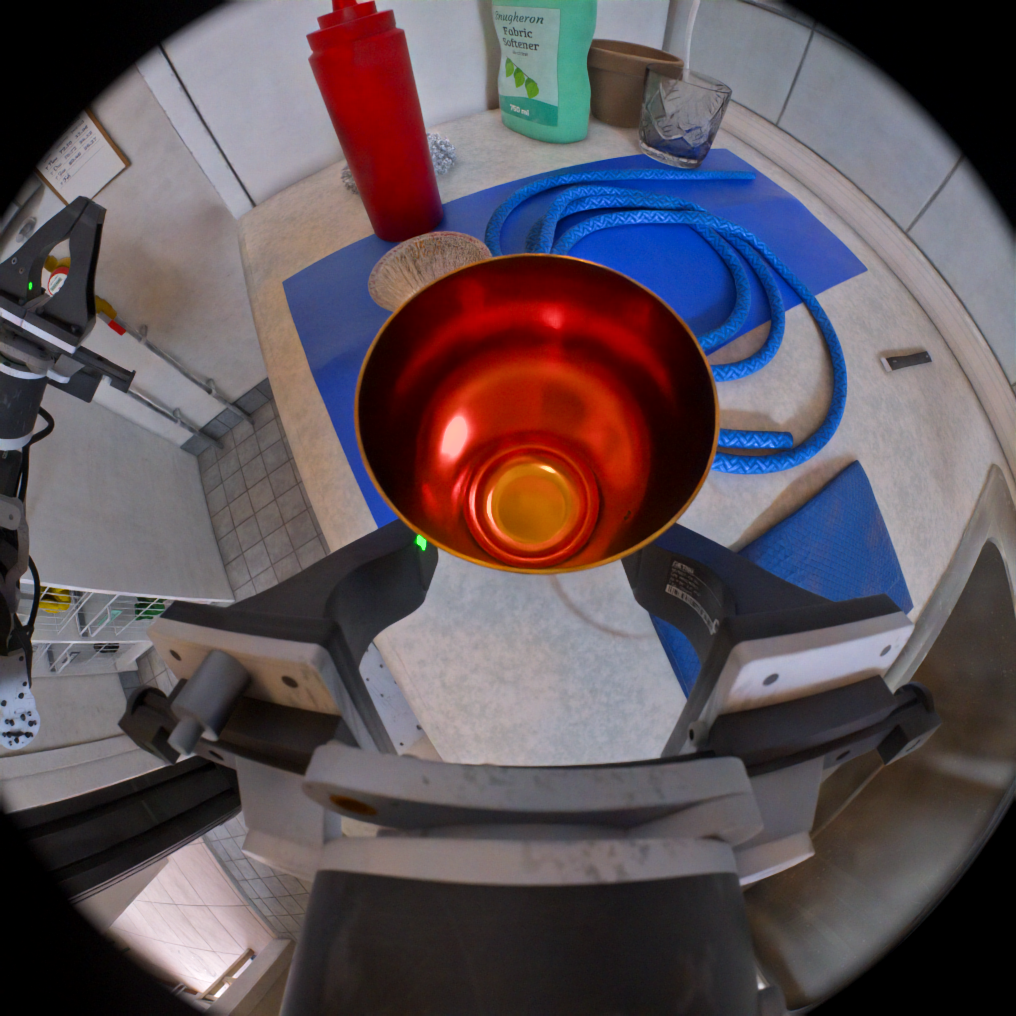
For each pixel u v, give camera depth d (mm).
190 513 1055
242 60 119
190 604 59
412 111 140
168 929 691
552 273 88
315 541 1122
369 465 73
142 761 850
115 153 256
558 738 163
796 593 70
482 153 264
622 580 178
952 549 164
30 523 403
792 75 150
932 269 174
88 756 607
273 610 74
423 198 203
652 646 170
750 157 265
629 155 258
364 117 130
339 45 83
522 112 240
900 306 213
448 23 168
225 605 1091
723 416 193
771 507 181
